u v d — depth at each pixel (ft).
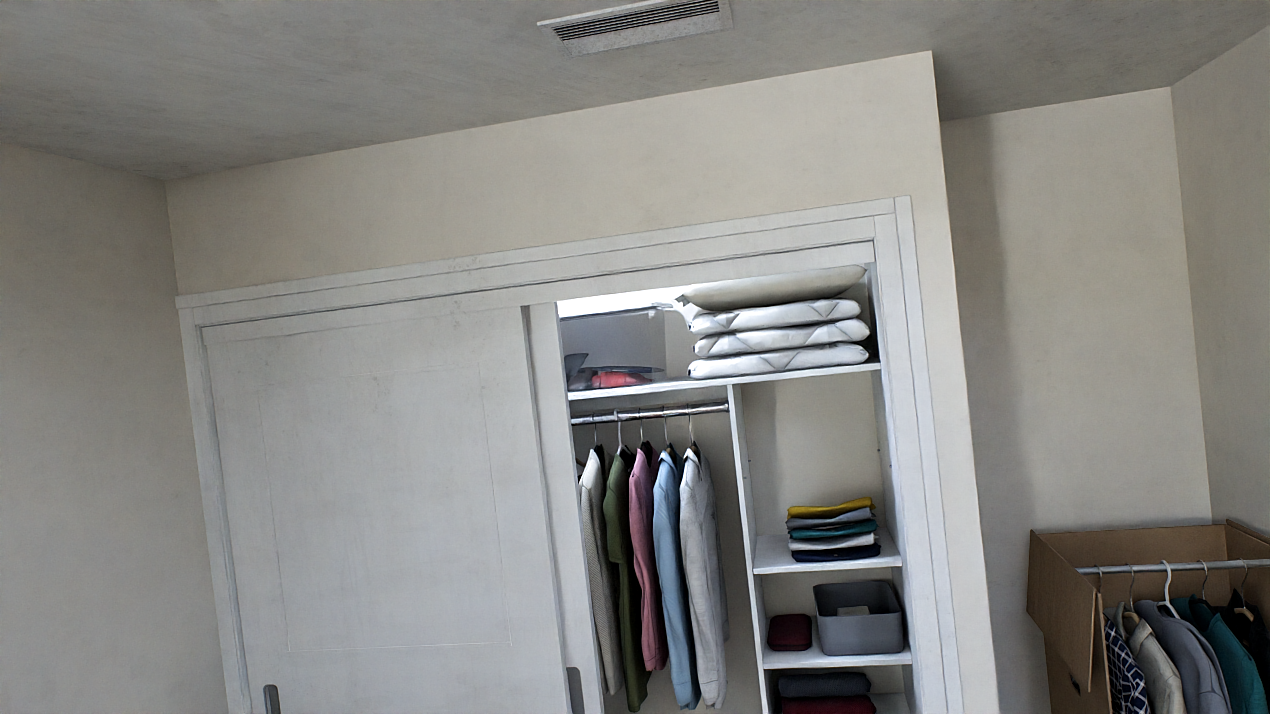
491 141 6.548
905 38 5.586
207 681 6.986
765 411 8.648
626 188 6.362
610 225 6.399
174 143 6.098
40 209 5.877
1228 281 7.159
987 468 8.262
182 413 7.031
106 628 6.049
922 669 6.081
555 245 6.434
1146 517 8.009
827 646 7.519
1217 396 7.552
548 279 6.508
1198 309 7.727
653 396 8.800
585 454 9.034
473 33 4.672
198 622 6.956
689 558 7.058
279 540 7.115
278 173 6.907
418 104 5.828
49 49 4.261
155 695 6.427
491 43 4.850
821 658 7.513
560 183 6.458
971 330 8.231
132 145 6.033
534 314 6.749
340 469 6.977
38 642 5.510
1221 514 7.710
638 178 6.342
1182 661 6.375
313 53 4.702
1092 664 6.338
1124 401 7.999
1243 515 7.326
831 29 5.253
